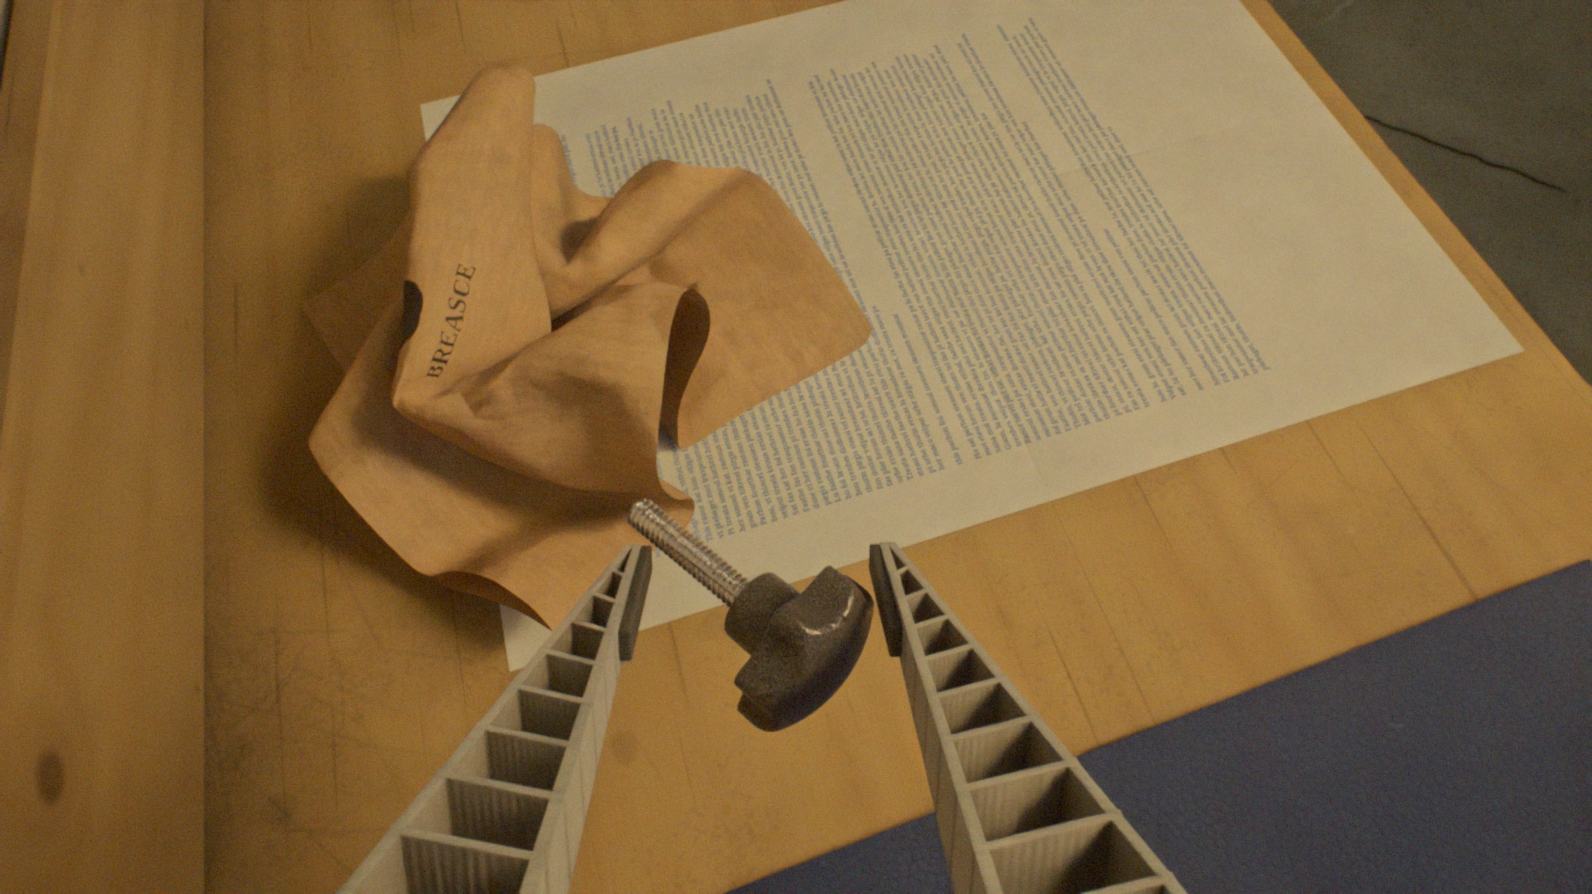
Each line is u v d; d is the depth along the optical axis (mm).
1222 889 297
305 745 332
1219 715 322
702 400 386
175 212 422
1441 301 403
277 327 419
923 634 152
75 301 331
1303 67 472
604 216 361
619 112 474
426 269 327
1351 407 380
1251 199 433
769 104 473
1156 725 325
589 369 301
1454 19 1743
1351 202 430
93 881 263
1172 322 402
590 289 365
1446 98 1649
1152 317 404
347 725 335
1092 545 356
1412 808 306
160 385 370
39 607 273
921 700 137
